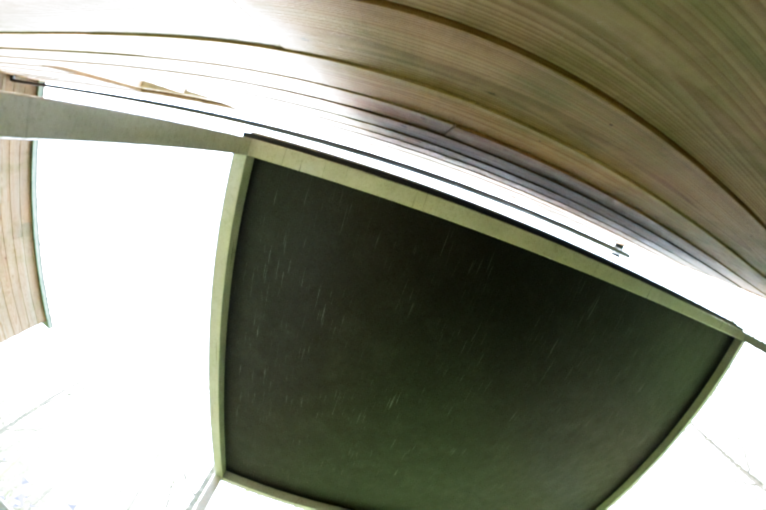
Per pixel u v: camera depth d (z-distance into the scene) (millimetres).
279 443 770
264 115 1595
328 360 676
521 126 406
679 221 481
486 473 807
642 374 709
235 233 578
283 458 792
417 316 643
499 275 617
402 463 785
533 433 756
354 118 891
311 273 617
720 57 94
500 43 206
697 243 584
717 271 824
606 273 578
